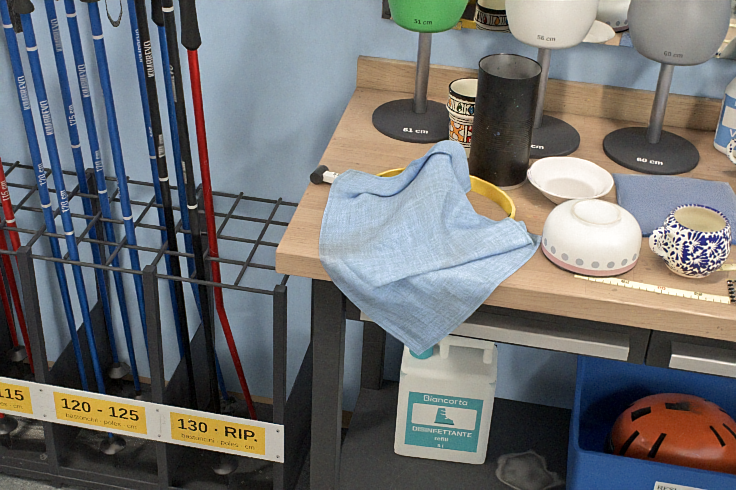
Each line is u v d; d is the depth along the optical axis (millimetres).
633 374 2304
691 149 1959
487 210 1765
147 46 1897
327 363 1797
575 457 2055
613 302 1570
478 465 2271
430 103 2067
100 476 2386
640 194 1821
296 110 2214
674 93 2035
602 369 2313
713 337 1568
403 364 2182
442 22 1828
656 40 1755
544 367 2432
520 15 1795
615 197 1820
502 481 2235
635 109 2050
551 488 2224
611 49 2021
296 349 2542
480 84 1754
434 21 1821
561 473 2262
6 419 2417
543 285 1594
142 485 2375
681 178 1875
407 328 1668
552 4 1760
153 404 2236
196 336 2444
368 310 1663
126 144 2336
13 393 2298
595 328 1660
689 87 2030
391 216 1679
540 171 1827
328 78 2163
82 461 2444
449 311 1632
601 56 2032
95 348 2232
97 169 2167
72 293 2585
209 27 2155
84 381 2408
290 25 2120
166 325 2581
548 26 1774
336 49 2127
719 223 1637
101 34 1904
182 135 1887
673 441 2088
